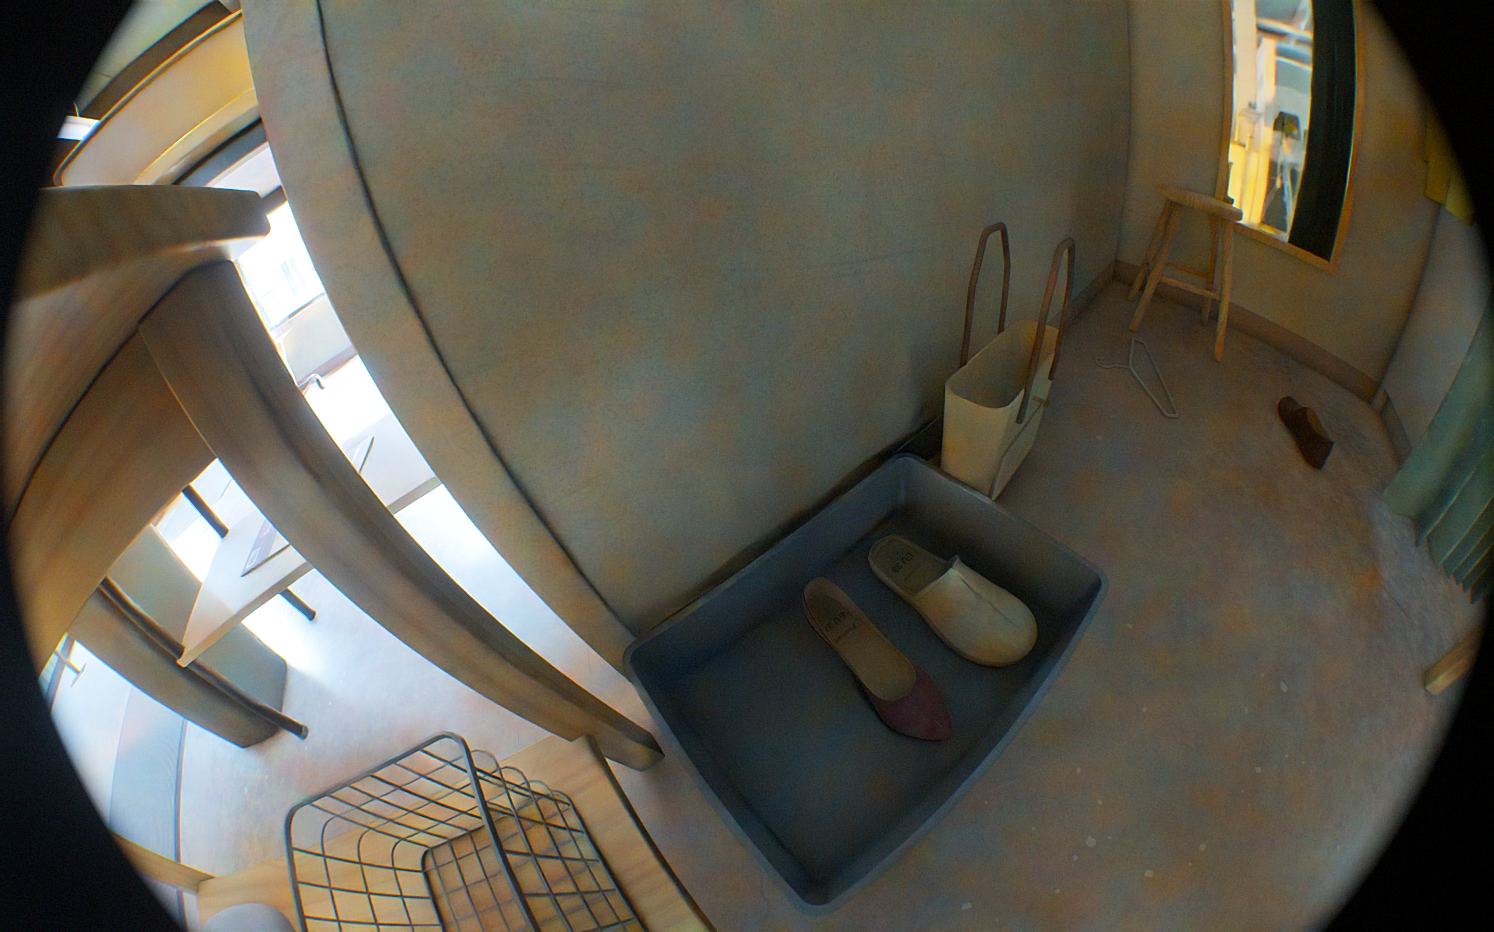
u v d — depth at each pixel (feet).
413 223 0.625
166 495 0.243
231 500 3.899
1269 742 0.664
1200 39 1.627
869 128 1.165
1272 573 1.206
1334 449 1.480
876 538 2.082
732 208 1.047
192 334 0.223
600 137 0.771
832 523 1.817
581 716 0.983
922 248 1.588
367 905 0.451
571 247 0.858
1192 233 3.032
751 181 1.038
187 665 0.728
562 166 0.757
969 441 1.612
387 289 0.638
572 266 0.880
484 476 0.944
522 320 0.865
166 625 0.761
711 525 1.552
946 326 1.954
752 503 1.637
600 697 1.654
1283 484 1.535
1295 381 2.162
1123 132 2.880
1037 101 1.667
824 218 1.237
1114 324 3.386
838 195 1.226
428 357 0.751
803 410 1.576
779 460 1.620
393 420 2.026
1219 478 1.785
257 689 1.289
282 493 0.374
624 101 0.755
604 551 1.301
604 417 1.105
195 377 0.240
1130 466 2.078
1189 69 1.968
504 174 0.694
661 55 0.737
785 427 1.558
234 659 1.214
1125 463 2.106
